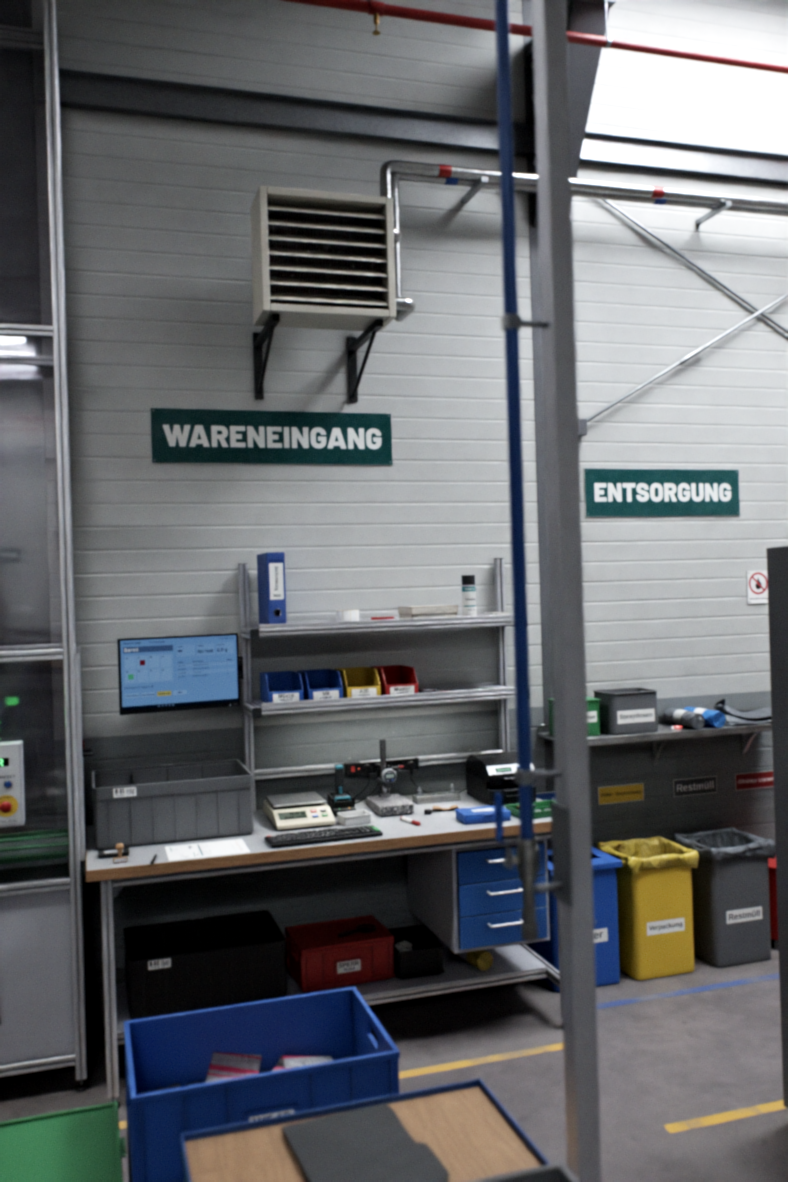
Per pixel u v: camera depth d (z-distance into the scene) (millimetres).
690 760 5101
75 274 4240
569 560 1530
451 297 4740
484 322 4789
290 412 4501
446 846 3952
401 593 4653
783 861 3305
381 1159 1622
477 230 4782
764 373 5253
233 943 4324
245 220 4455
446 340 4731
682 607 5095
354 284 4131
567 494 1530
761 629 5234
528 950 4476
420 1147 1653
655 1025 4118
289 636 4498
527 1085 3656
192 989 3877
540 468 4865
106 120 4283
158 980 3839
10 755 3578
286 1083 2206
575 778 1530
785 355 5293
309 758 4518
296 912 4494
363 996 4012
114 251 4288
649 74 5067
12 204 4165
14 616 4153
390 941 4158
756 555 5229
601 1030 4087
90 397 4253
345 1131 1709
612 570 4979
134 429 4305
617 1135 3307
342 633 4570
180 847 3800
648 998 4386
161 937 4233
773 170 5272
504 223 1519
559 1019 4203
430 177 4540
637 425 5028
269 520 4474
